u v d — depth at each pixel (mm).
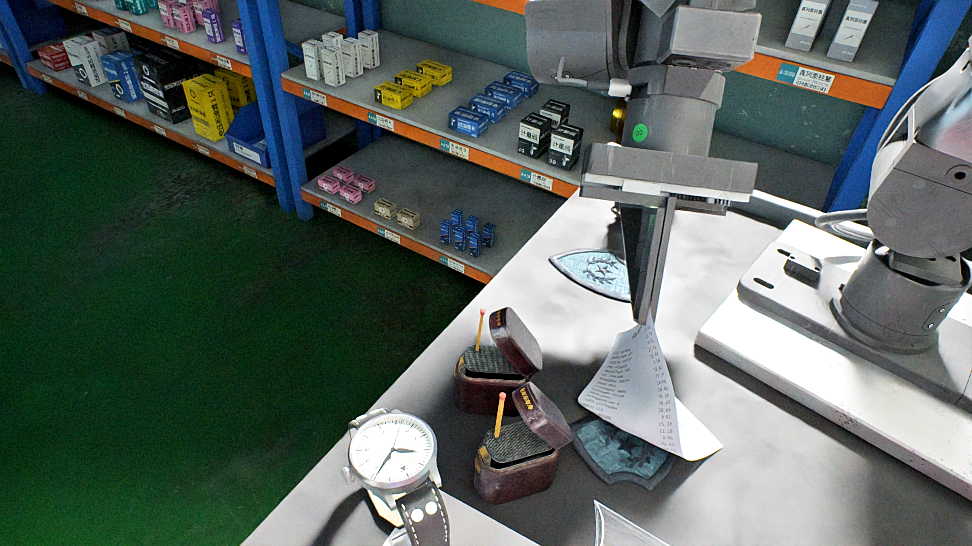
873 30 1130
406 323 1751
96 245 1930
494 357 372
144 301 1761
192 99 2089
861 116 1430
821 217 470
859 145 1420
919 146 343
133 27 1986
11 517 1280
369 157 2138
